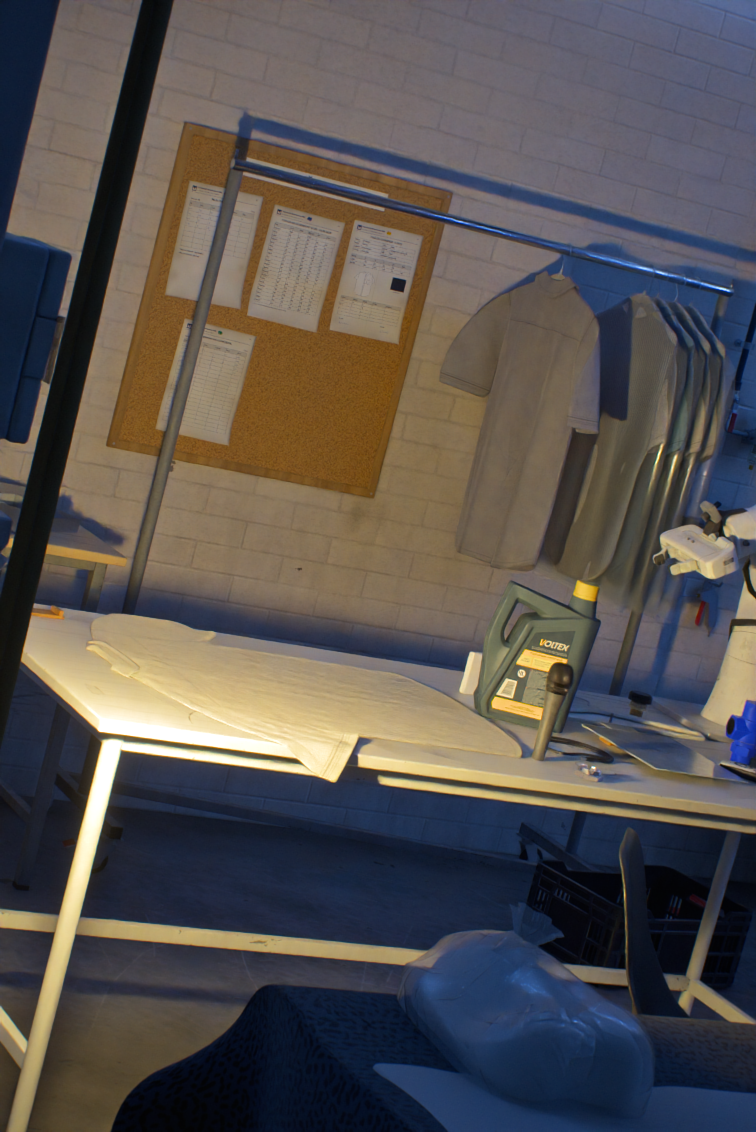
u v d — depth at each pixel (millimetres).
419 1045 3001
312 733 4196
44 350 2150
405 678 4884
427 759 4245
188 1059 3141
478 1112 2837
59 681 4113
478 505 6620
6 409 2148
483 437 6676
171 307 6437
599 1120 2914
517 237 6394
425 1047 3001
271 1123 3037
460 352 6715
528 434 6517
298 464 6704
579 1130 2864
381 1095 2807
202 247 6433
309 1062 2932
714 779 4711
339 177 6552
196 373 6511
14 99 2049
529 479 6405
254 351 6568
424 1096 2843
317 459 6725
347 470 6773
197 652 4614
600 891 6603
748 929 6486
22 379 2150
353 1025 2999
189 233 6408
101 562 5666
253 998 3105
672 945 6324
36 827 5790
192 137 6344
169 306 6434
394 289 6699
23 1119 4082
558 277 6489
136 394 6454
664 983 4415
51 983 4046
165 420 6504
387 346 6733
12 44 2038
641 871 4292
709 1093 3113
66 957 4045
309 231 6551
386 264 6671
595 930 6243
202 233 6423
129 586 6172
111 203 2043
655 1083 3097
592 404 6254
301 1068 2947
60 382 2089
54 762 5770
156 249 6375
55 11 2050
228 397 6567
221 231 6040
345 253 6613
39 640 4383
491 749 4434
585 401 6242
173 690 4245
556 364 6389
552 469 6373
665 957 6320
